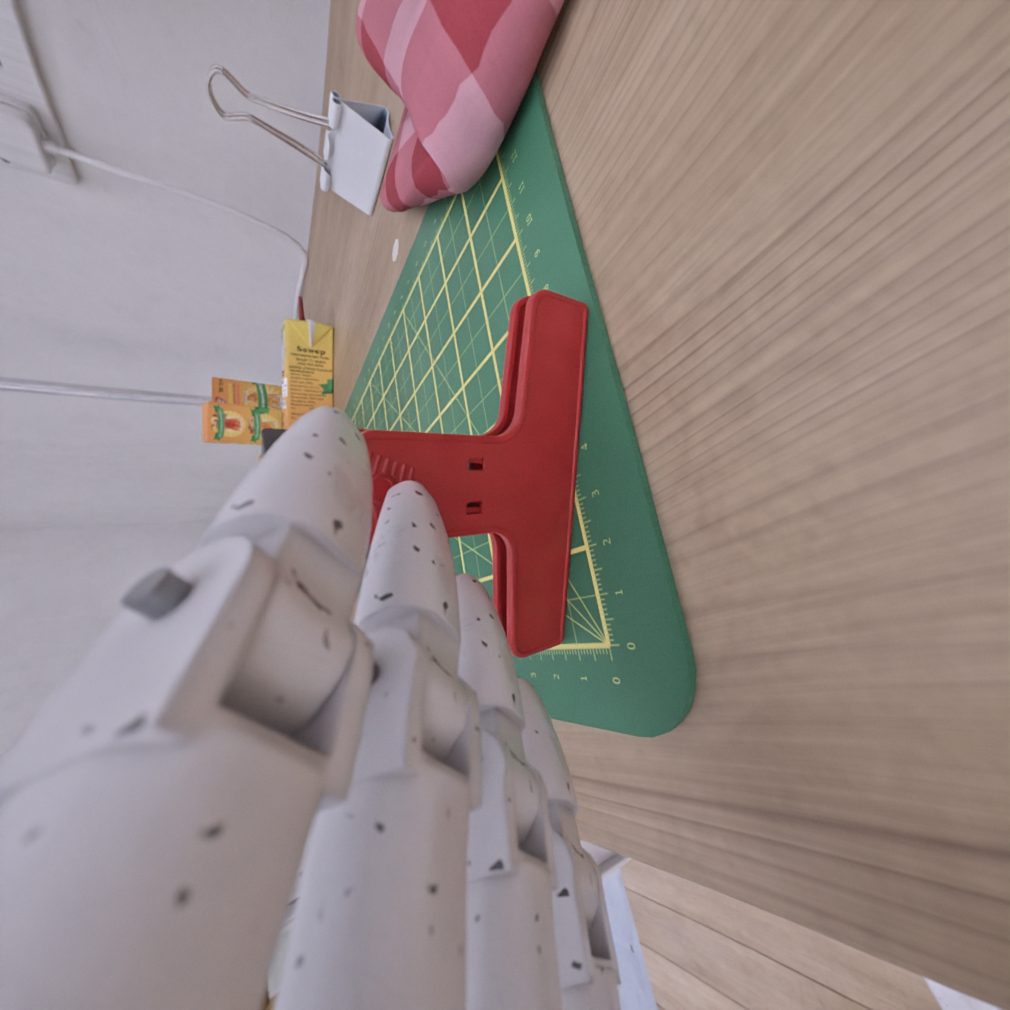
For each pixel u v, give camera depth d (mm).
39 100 384
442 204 182
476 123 123
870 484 64
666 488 95
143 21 362
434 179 149
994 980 57
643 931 1251
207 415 417
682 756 93
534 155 126
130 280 542
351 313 343
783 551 75
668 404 94
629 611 101
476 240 158
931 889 61
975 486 55
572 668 119
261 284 586
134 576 1067
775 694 76
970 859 58
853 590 66
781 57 73
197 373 702
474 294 161
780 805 77
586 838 122
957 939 59
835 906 71
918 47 59
